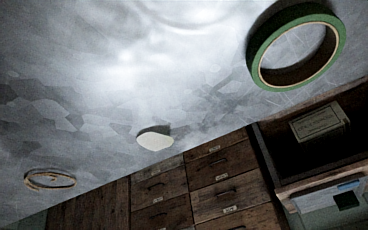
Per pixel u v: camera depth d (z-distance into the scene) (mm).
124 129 208
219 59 164
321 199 1417
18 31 128
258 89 194
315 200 1413
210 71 171
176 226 1431
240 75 179
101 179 275
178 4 130
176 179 1590
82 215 1837
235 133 1544
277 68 179
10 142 199
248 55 158
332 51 158
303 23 136
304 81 175
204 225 1354
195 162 1583
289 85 176
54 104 173
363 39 169
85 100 175
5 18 121
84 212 1842
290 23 134
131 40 142
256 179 1338
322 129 1401
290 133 1665
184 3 130
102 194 1842
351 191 1357
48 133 197
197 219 1390
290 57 172
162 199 1564
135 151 239
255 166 1377
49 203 304
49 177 253
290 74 182
